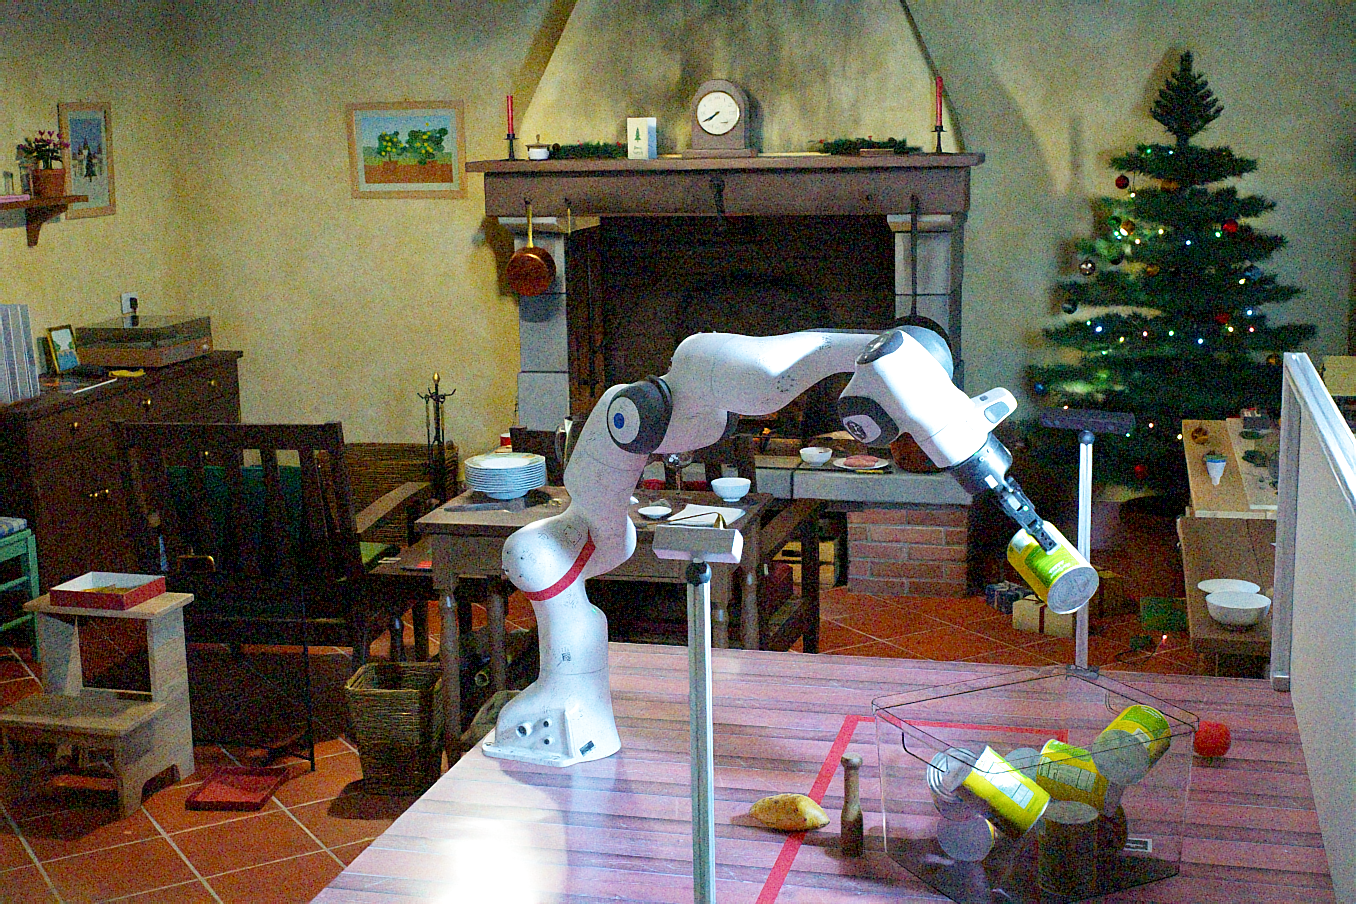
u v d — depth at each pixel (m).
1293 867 2.411
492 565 4.379
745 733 2.971
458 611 5.677
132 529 5.195
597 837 2.560
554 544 2.768
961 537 6.412
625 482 2.750
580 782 2.771
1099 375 6.494
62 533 6.143
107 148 7.143
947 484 6.358
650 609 4.945
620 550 2.869
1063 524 7.139
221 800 4.634
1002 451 2.310
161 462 5.107
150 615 4.654
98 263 7.136
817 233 7.094
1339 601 2.369
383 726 4.647
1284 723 2.963
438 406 6.992
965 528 6.406
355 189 7.589
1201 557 3.943
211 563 5.227
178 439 5.058
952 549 6.429
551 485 4.878
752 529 4.544
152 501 6.704
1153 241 6.110
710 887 1.938
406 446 7.712
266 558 5.324
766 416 6.960
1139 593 6.462
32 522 5.992
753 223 7.051
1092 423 3.121
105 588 4.783
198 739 5.064
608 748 2.881
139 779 4.649
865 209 6.436
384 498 5.499
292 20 7.535
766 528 5.016
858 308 7.106
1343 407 5.130
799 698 3.141
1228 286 6.060
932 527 6.435
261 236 7.753
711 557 1.868
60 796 4.754
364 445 7.758
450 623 4.435
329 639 5.261
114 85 7.216
